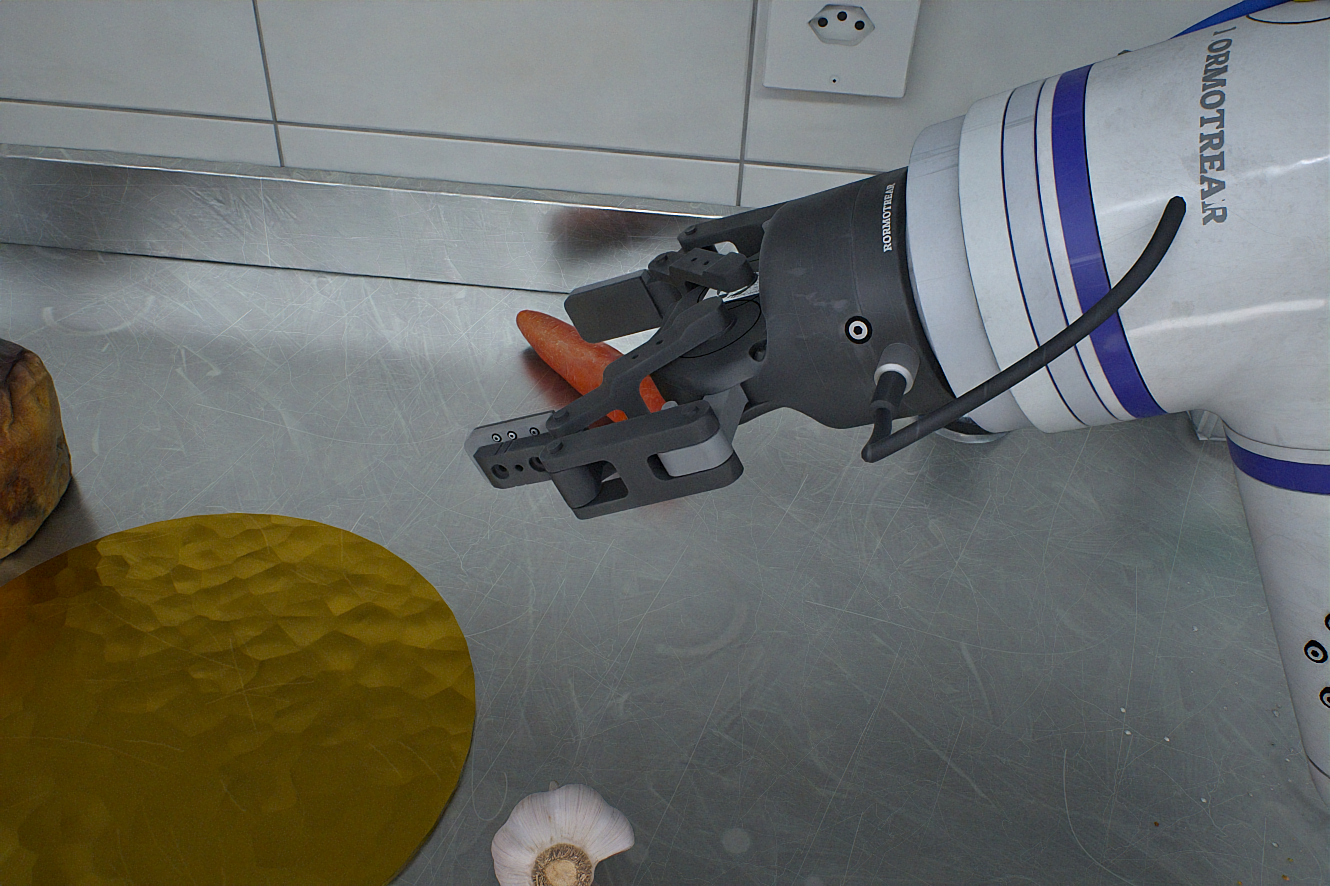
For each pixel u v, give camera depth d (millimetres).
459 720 605
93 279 870
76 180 859
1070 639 663
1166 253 318
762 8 757
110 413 767
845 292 374
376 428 766
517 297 874
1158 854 570
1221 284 315
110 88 833
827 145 809
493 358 822
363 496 722
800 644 653
